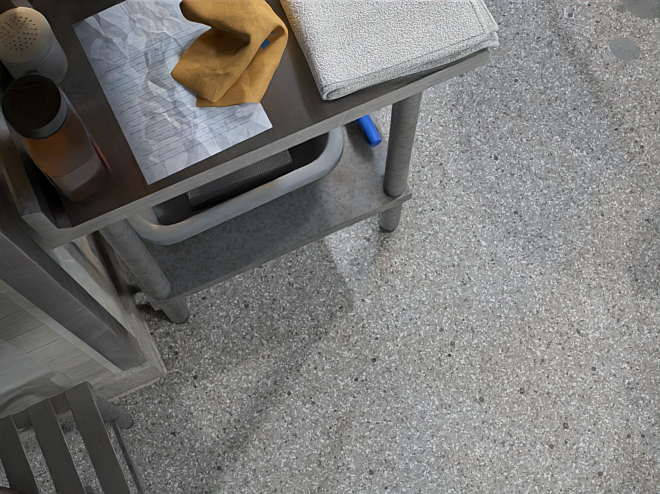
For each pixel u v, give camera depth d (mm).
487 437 2189
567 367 2222
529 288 2263
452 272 2273
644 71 2379
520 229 2294
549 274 2270
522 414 2200
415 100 1589
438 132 2349
